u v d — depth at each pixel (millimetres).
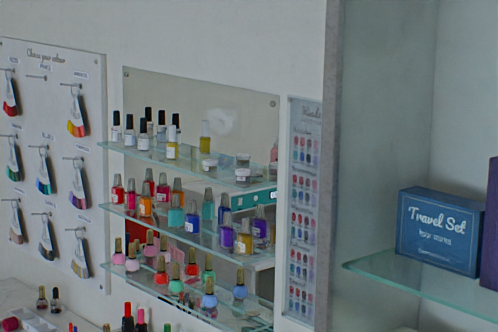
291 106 1798
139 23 2161
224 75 1948
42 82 2526
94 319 2535
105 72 2298
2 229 2906
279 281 1908
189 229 2015
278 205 1876
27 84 2595
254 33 1856
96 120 2337
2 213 2889
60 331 2436
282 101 1821
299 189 1815
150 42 2138
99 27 2298
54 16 2461
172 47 2075
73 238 2520
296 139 1801
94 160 2374
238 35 1895
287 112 1815
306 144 1781
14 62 2636
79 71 2366
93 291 2516
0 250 2941
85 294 2553
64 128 2470
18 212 2758
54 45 2472
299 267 1849
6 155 2764
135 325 2287
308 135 1773
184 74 2056
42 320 2509
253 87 1882
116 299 2428
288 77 1798
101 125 2322
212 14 1949
